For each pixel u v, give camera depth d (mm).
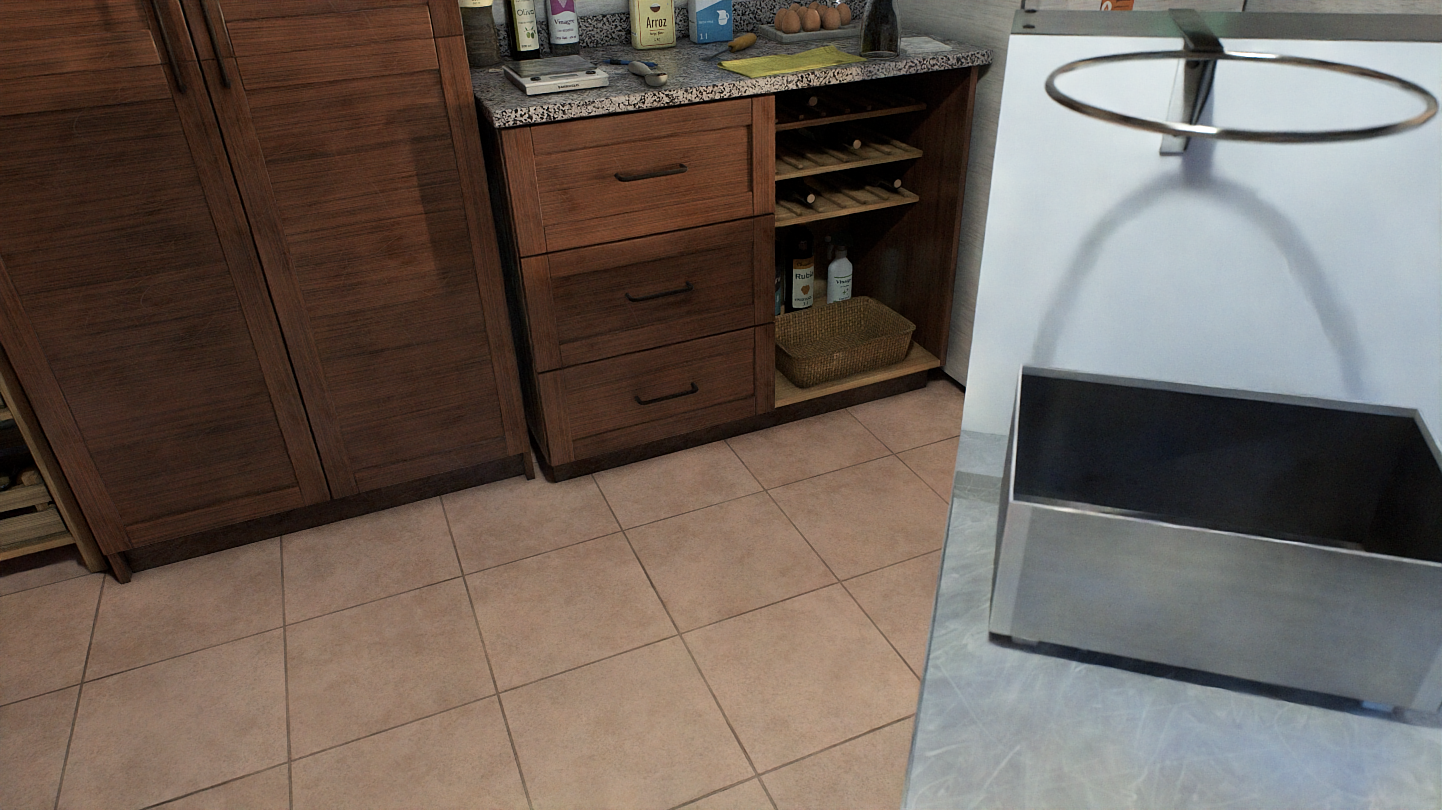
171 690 1724
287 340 1858
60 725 1661
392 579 1971
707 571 1962
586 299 1985
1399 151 833
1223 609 762
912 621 1818
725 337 2163
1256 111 850
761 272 2118
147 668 1773
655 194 1935
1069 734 771
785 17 2195
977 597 913
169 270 1721
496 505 2184
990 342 1040
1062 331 1009
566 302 1970
